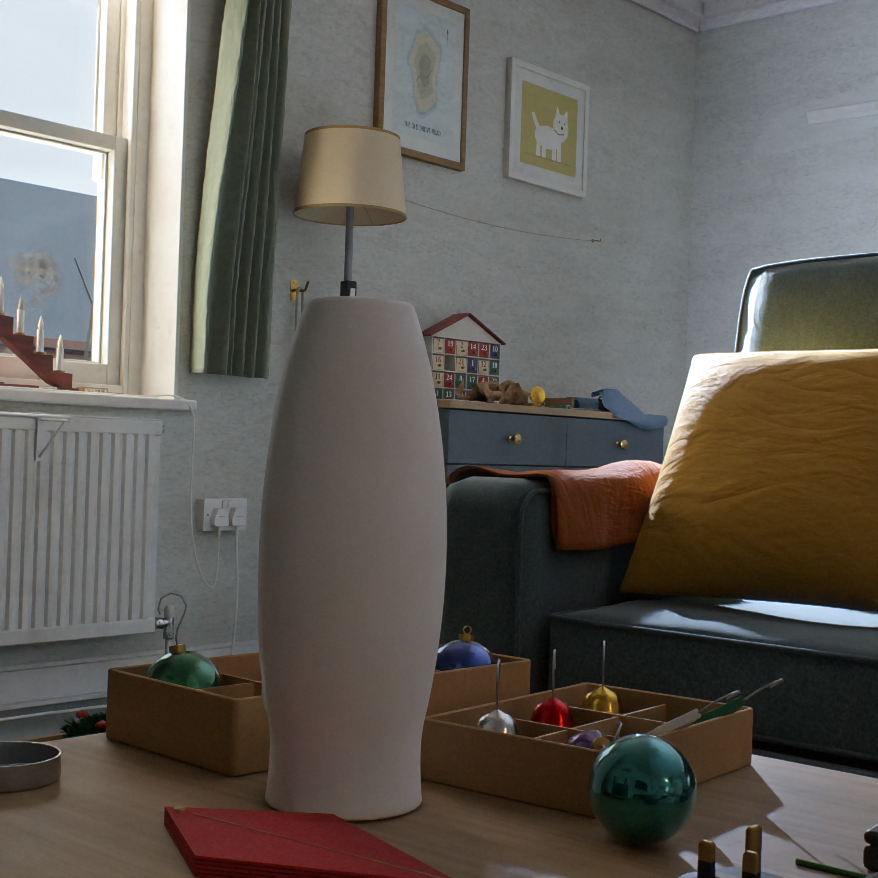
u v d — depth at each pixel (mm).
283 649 768
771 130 5155
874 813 823
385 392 767
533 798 815
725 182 5282
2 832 724
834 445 1809
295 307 3792
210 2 3588
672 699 983
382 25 4037
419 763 802
